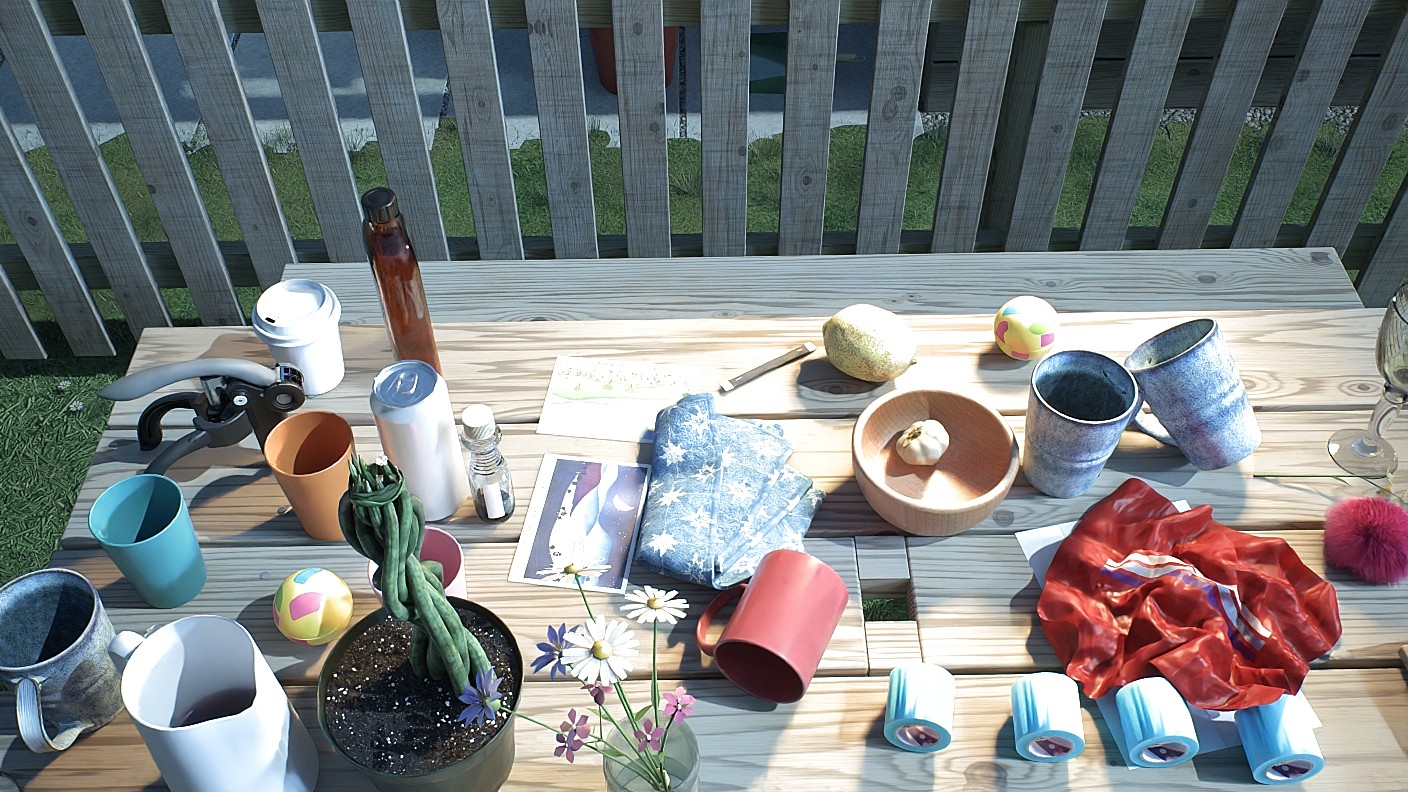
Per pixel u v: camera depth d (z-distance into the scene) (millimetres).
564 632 896
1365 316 1378
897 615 1977
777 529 1178
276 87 2932
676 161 2735
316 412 1160
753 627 1034
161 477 1110
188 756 908
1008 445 1181
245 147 1959
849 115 2840
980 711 1071
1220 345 1174
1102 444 1149
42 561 2059
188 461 1259
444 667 936
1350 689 1081
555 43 1835
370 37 1825
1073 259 1862
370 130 2820
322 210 2049
